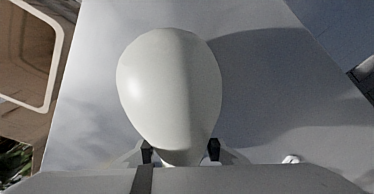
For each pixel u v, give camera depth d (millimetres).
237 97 148
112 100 149
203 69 68
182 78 62
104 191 69
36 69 404
